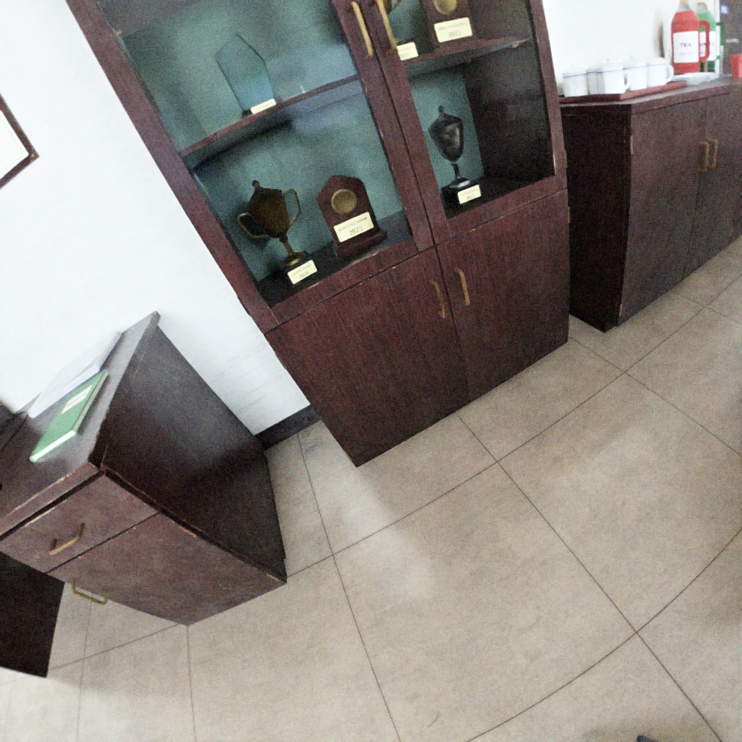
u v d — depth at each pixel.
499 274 0.878
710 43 0.831
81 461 0.434
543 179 0.766
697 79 0.717
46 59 0.478
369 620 0.794
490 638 0.671
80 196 0.694
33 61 0.465
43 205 0.659
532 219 0.816
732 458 0.706
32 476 0.470
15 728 0.675
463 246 0.791
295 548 1.027
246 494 0.966
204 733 0.646
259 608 0.903
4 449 0.658
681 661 0.471
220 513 0.769
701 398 0.867
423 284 0.811
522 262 0.884
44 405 0.711
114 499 0.507
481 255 0.824
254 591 0.844
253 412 1.296
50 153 0.603
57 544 0.508
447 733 0.545
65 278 0.781
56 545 0.508
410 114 0.577
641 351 1.090
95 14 0.301
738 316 1.002
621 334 1.183
